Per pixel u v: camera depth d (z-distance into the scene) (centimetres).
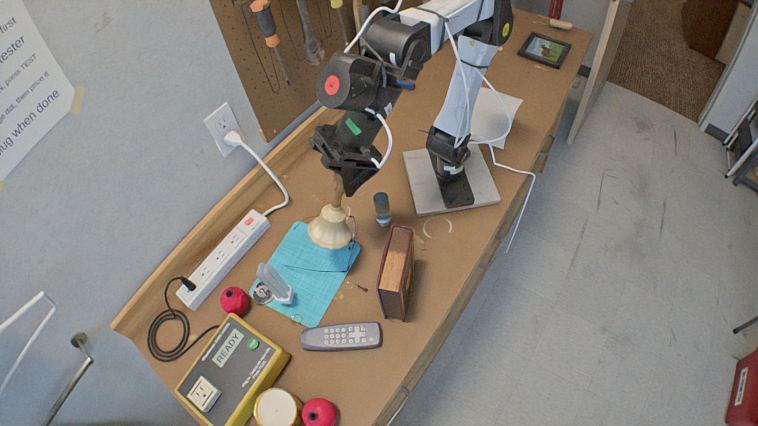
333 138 50.4
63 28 35.5
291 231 81.3
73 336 55.8
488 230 77.4
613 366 134.3
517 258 170.7
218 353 59.4
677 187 185.8
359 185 58.9
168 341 67.3
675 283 151.5
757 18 127.5
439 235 77.8
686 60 273.8
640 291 152.4
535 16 136.6
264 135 82.8
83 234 53.0
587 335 144.4
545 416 127.0
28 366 46.2
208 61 62.6
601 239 171.6
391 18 45.3
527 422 126.7
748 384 101.3
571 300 155.1
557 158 205.9
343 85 40.6
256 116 77.7
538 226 179.9
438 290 70.5
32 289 45.3
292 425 53.5
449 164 78.3
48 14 32.1
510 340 148.0
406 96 106.6
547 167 202.3
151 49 51.1
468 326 153.8
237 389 55.5
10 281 40.5
